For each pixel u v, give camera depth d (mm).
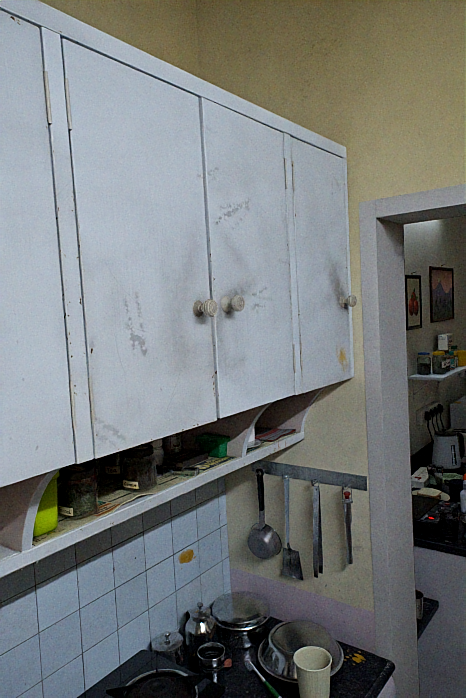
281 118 1160
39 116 696
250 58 1563
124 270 809
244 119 1048
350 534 1479
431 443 3477
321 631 1507
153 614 1511
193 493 1643
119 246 801
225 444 1324
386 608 1468
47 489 915
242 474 1722
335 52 1410
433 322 3507
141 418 837
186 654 1544
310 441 1562
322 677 1255
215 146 974
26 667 1203
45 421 702
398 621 1512
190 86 927
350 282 1436
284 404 1578
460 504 2519
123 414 808
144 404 842
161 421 872
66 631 1285
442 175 1281
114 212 794
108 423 785
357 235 1419
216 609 1618
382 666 1453
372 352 1422
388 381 1457
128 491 1112
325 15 1418
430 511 2380
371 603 1495
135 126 827
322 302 1311
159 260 868
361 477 1473
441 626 2237
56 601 1262
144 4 1491
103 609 1371
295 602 1646
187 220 921
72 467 1009
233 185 1019
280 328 1157
